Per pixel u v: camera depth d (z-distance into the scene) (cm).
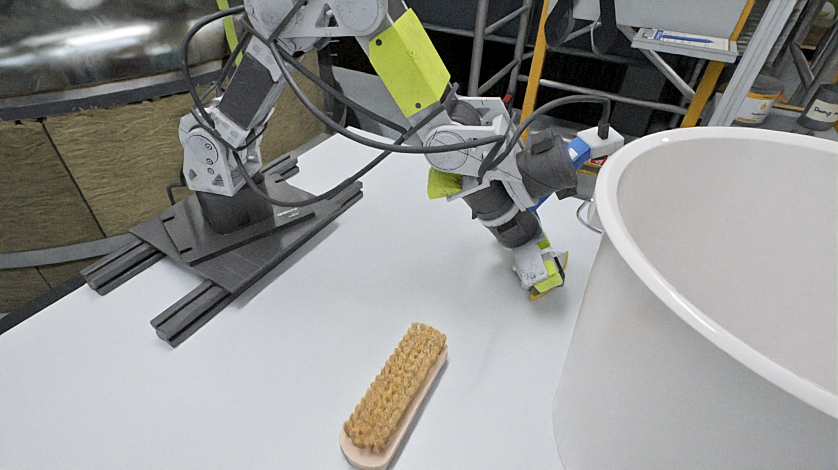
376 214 68.2
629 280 24.6
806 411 18.1
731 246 39.2
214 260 54.1
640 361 25.0
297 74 165.9
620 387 27.5
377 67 39.3
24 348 47.9
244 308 52.9
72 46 116.3
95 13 118.9
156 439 40.5
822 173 33.4
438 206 70.1
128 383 44.9
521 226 49.3
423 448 40.3
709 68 136.3
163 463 38.9
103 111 122.3
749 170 35.3
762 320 40.5
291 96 166.8
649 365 24.4
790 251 36.9
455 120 41.6
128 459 39.1
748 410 20.1
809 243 35.8
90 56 118.7
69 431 40.9
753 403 19.7
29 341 48.6
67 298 53.6
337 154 82.6
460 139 41.1
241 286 54.1
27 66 113.5
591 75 794.1
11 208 128.3
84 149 125.5
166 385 44.8
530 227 50.5
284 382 45.3
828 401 16.3
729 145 34.4
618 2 137.9
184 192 148.7
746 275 39.8
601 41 143.1
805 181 34.2
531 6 229.8
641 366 25.0
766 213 36.6
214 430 41.3
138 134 130.7
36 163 122.8
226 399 43.7
